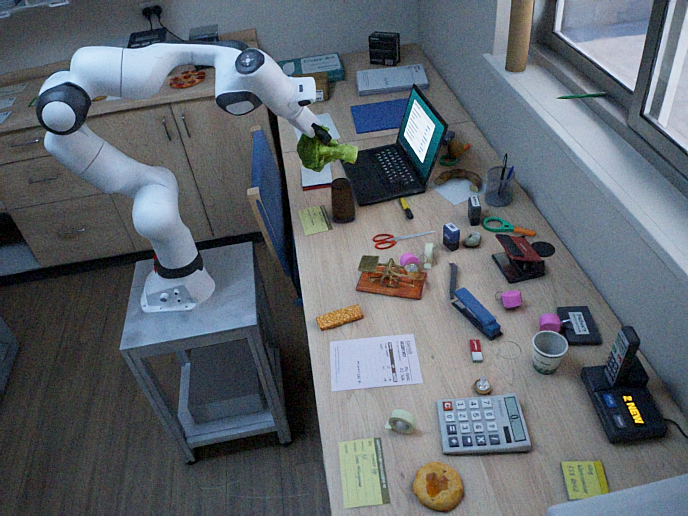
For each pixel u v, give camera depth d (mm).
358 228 1687
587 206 1398
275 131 2992
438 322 1366
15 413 2225
